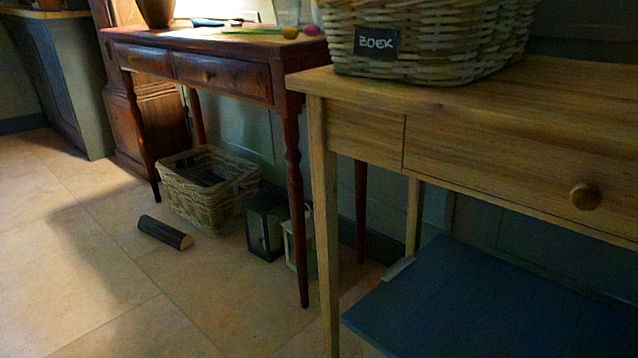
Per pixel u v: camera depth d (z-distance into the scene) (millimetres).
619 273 844
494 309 814
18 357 1072
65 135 2680
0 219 1744
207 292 1280
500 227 1018
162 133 1981
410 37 554
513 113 439
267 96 919
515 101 483
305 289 1163
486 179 510
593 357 695
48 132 2878
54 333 1133
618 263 838
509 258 1024
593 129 386
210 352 1064
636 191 392
